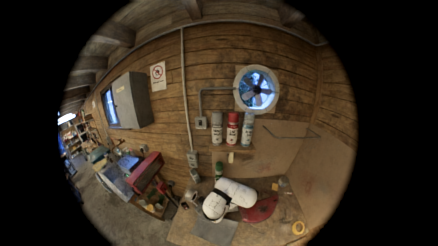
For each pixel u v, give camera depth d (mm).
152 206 810
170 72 454
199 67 425
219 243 251
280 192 505
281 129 485
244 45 326
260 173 687
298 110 410
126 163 587
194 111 546
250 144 496
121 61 424
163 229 663
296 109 412
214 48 364
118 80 353
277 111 451
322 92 257
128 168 538
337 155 150
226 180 289
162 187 616
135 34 305
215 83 453
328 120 239
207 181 740
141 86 450
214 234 312
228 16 244
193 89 485
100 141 1182
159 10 187
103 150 967
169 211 957
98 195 666
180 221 394
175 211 974
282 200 433
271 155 585
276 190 536
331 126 216
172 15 255
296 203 351
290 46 247
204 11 237
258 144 563
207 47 364
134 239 355
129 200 419
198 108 533
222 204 216
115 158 855
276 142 531
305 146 449
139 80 421
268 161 614
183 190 1077
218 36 323
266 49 307
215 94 489
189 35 334
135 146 841
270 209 367
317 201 184
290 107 419
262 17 198
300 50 233
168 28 309
